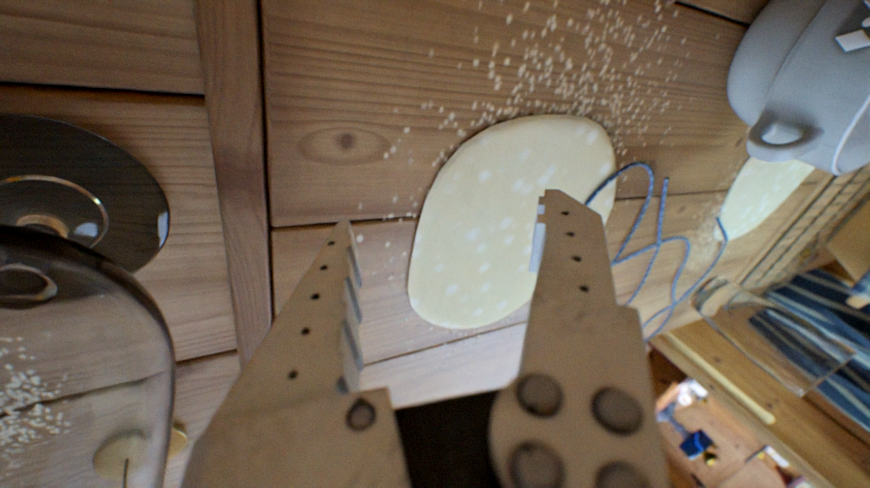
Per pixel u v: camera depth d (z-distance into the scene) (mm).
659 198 325
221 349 235
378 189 190
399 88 164
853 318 954
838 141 203
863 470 975
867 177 650
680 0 207
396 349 281
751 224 456
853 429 985
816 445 1050
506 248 263
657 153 282
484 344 338
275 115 148
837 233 750
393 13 146
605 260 86
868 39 180
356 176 180
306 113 153
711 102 275
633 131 254
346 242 101
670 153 290
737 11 231
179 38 139
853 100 189
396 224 209
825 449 1035
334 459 52
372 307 241
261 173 160
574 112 220
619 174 266
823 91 198
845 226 738
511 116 200
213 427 56
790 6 211
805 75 202
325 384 67
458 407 60
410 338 281
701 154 312
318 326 78
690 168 318
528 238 268
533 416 51
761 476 3389
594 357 57
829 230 752
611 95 225
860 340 881
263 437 55
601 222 99
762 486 3401
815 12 200
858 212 721
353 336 85
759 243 525
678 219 365
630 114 243
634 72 222
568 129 221
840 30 188
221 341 231
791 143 211
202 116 157
